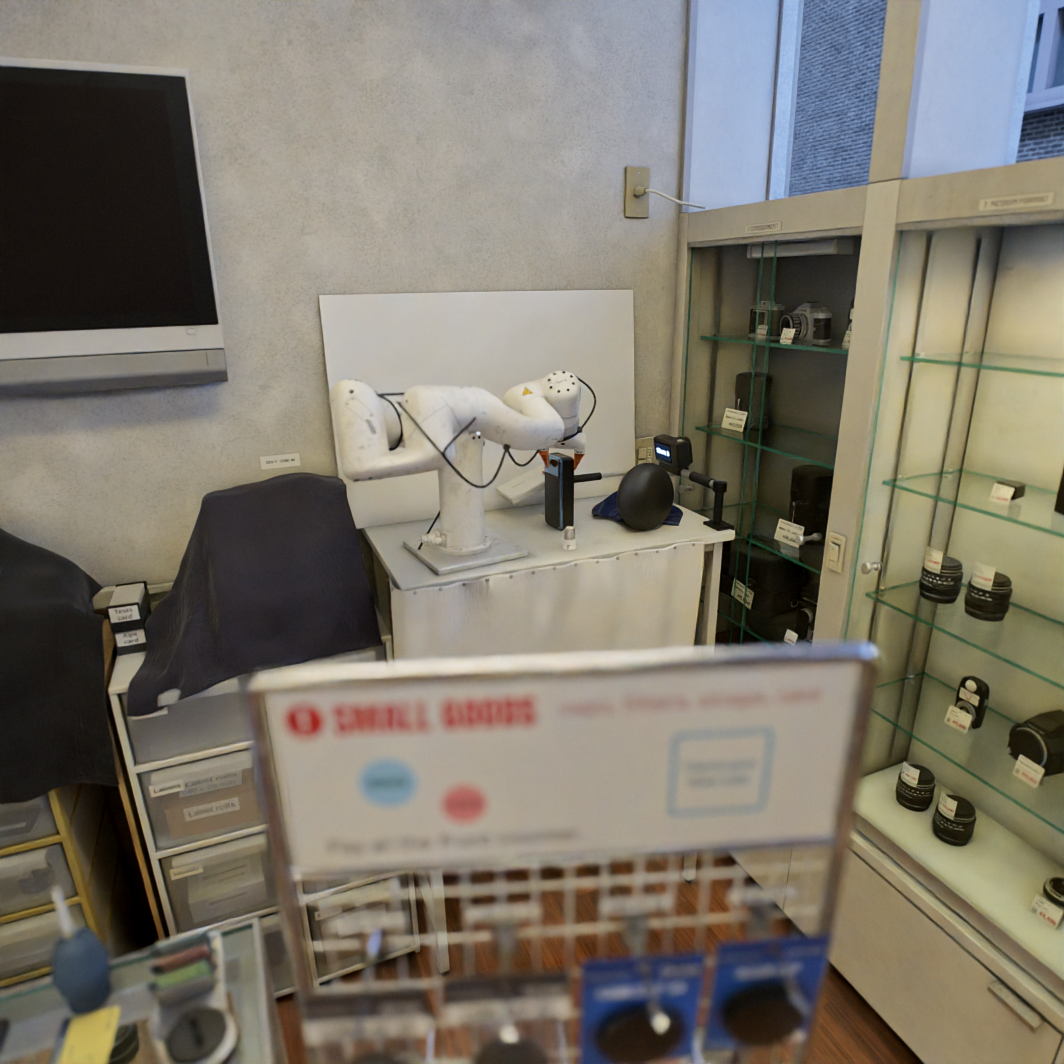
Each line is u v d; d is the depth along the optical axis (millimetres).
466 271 1701
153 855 1447
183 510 1610
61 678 1277
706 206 1887
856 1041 1585
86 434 1489
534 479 1771
